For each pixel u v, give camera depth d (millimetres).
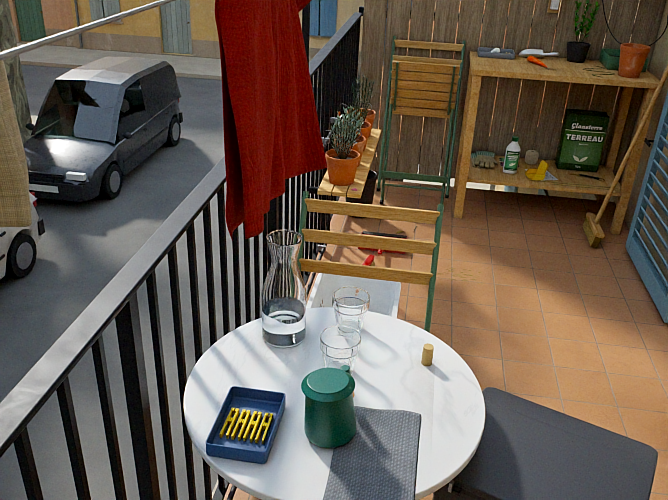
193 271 1430
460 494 1268
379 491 1105
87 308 1023
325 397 1132
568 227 3762
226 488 1886
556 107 3898
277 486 1110
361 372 1388
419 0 3749
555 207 4007
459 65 3627
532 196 4145
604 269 3337
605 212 3970
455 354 1456
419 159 4278
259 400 1291
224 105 783
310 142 1048
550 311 2969
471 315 2915
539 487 1242
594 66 3589
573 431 1374
